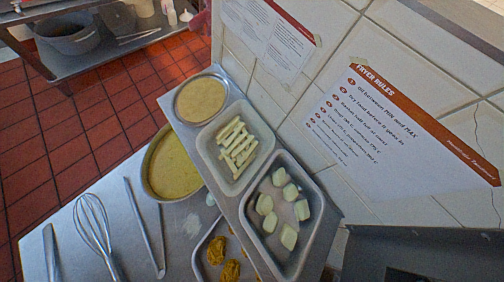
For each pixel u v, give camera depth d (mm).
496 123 192
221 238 570
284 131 528
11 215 941
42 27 1235
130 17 1577
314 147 453
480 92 191
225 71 670
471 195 237
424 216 301
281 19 355
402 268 314
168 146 674
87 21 1424
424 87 226
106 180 607
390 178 316
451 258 266
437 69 210
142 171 580
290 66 391
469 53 186
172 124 521
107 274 491
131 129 1318
